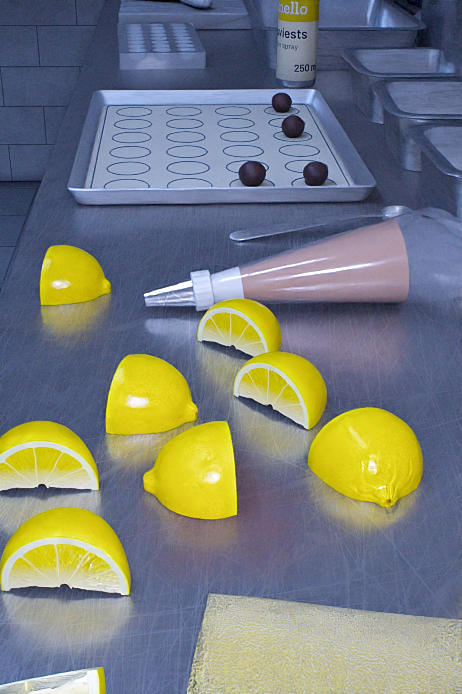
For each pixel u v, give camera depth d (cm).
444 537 47.5
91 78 138.2
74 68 356.5
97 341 65.8
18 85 358.3
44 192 93.4
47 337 66.2
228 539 47.3
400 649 38.9
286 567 45.5
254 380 57.6
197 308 69.1
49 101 361.9
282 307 70.8
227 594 42.4
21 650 40.7
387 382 61.1
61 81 358.6
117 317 69.1
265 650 38.6
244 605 40.7
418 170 100.1
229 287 68.6
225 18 173.5
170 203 90.4
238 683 37.8
